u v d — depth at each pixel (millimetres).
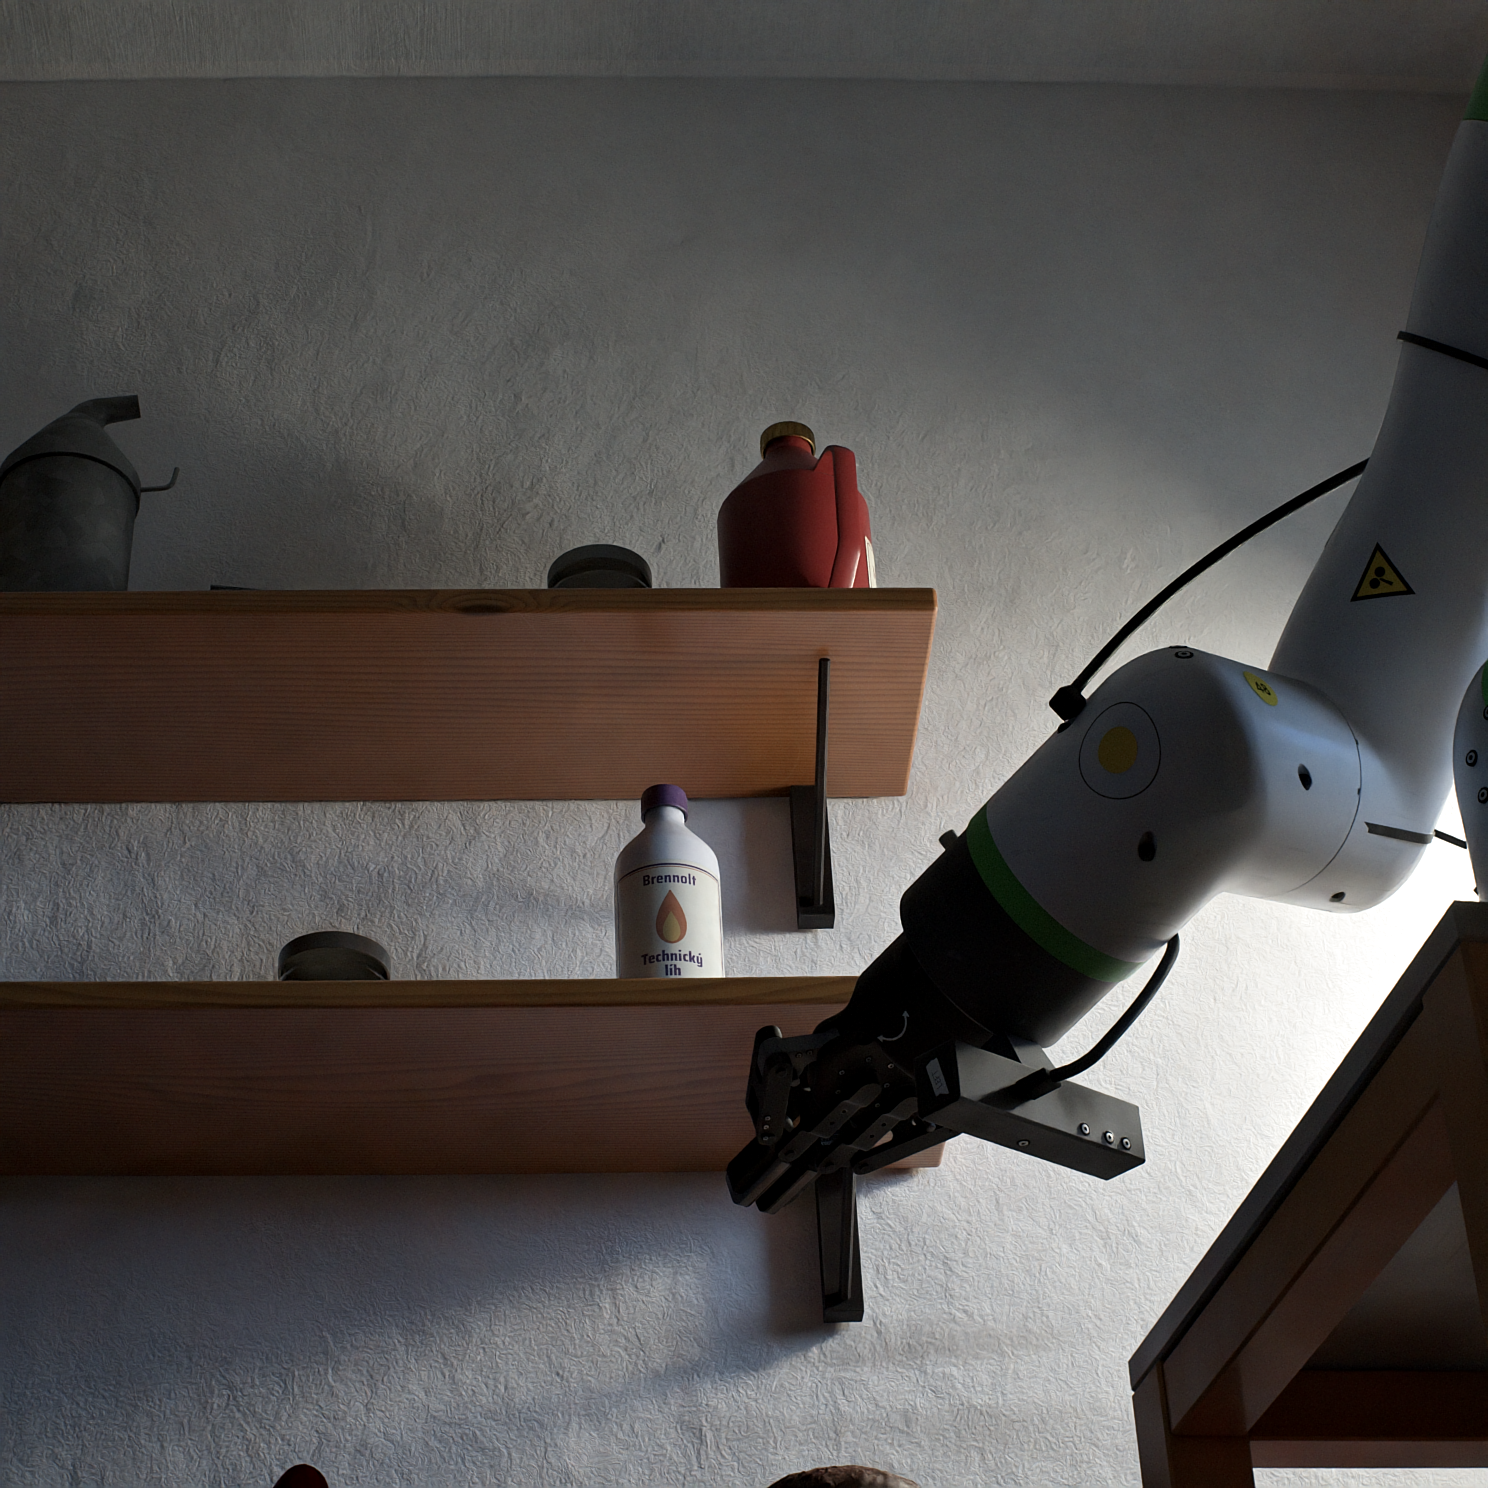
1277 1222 1094
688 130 2545
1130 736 1283
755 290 2434
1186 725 1269
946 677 2208
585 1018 1778
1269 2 2546
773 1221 1935
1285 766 1293
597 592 1951
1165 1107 2001
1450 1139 943
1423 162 2579
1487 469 1353
